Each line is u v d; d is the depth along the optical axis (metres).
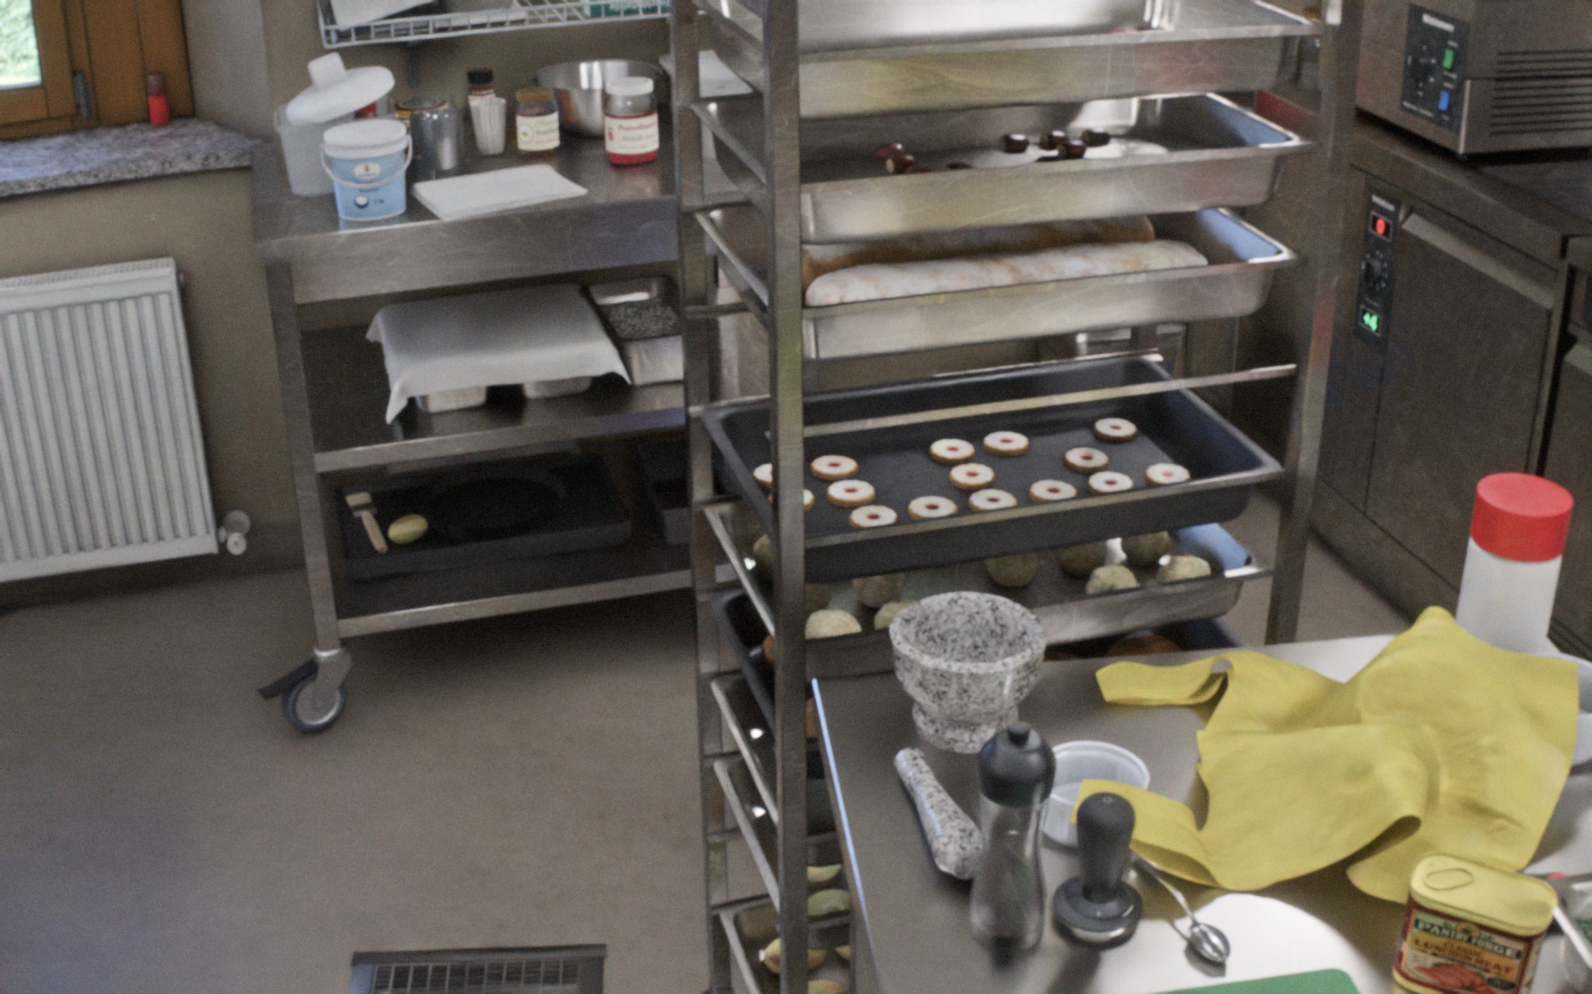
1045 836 1.390
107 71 3.521
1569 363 2.783
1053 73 1.547
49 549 3.502
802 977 1.847
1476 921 1.161
